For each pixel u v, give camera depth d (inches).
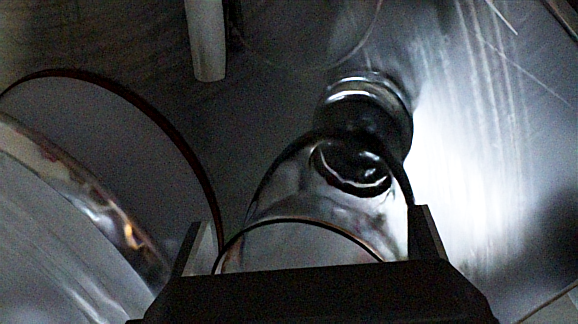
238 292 7.58
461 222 15.34
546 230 14.81
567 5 13.60
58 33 16.11
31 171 11.07
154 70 15.81
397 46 13.81
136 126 15.97
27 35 16.41
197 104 15.91
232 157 16.34
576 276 15.14
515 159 14.23
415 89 14.14
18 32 16.44
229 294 7.56
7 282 12.61
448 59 13.62
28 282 12.43
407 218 10.17
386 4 13.46
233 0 14.39
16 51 16.74
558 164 14.00
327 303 7.24
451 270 7.61
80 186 11.26
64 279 12.09
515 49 13.14
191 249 9.54
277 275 7.78
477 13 13.02
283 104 15.23
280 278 7.72
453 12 13.15
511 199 14.70
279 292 7.50
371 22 13.73
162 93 16.05
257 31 14.56
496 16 12.95
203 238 9.92
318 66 14.54
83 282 11.98
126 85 16.25
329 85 14.67
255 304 7.36
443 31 13.38
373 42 13.92
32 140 11.23
